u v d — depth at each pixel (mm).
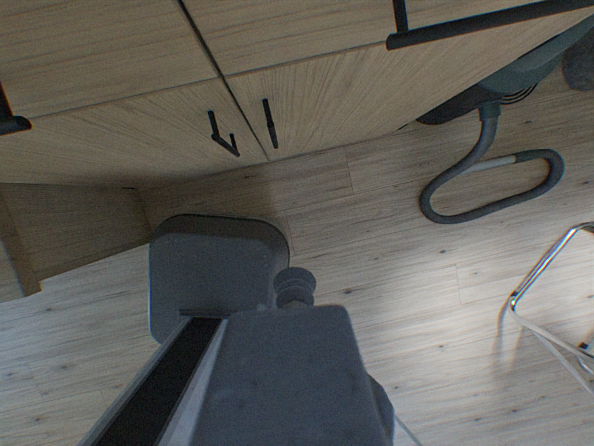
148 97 223
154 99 229
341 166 860
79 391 935
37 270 466
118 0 123
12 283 424
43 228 494
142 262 875
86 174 437
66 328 897
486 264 937
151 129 298
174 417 349
